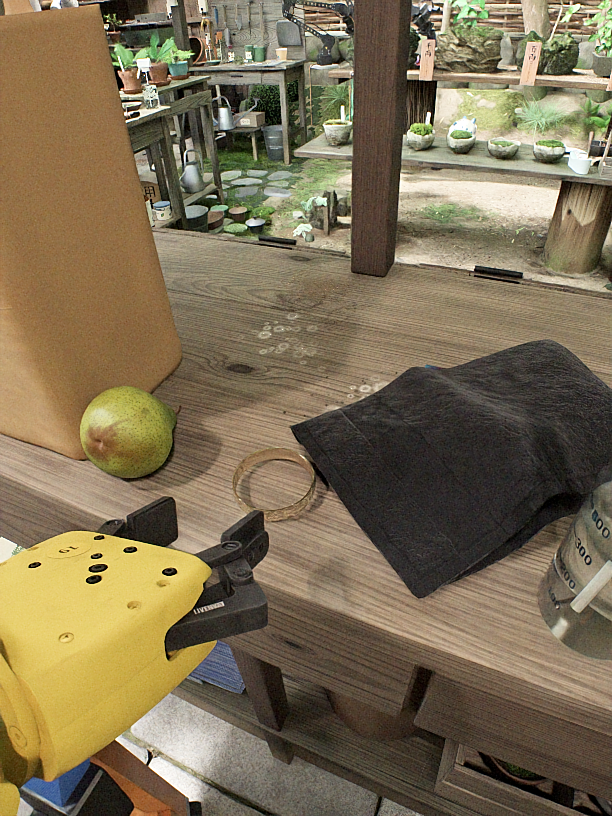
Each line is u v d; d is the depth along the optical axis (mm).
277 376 516
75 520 423
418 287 644
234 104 5015
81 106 340
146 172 2819
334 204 2825
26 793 198
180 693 1002
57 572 210
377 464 387
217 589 256
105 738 171
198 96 2761
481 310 595
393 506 372
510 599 324
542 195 3250
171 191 2554
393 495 376
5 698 149
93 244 382
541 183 3451
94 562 220
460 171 3692
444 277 662
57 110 322
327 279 672
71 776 197
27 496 437
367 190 596
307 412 472
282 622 386
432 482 378
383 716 620
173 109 2603
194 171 3069
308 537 368
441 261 2548
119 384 451
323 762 889
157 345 492
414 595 324
